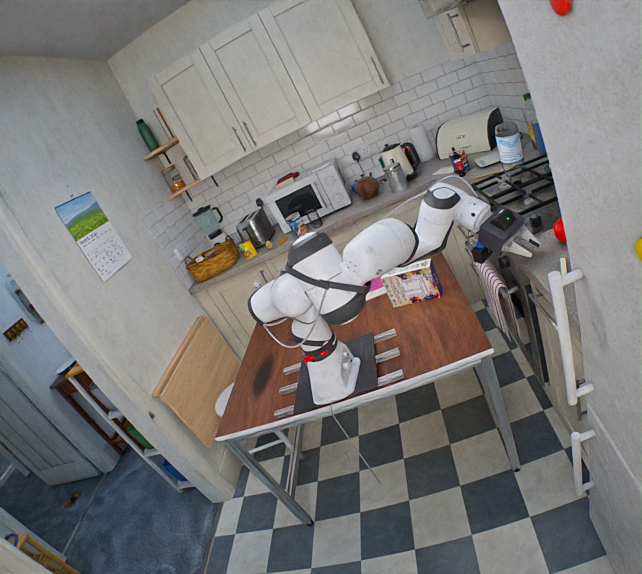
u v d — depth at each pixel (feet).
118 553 5.969
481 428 5.344
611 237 1.476
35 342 7.940
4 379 7.141
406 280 4.703
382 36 7.212
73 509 7.683
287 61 6.580
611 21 0.886
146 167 7.817
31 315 8.038
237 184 8.758
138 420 5.389
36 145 4.943
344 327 5.121
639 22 0.780
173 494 6.930
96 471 8.474
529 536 3.677
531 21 1.323
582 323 2.201
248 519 5.709
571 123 1.426
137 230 6.830
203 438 6.055
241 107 6.983
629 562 2.301
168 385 5.810
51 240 4.781
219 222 8.616
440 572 3.804
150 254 6.973
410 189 6.677
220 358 7.568
